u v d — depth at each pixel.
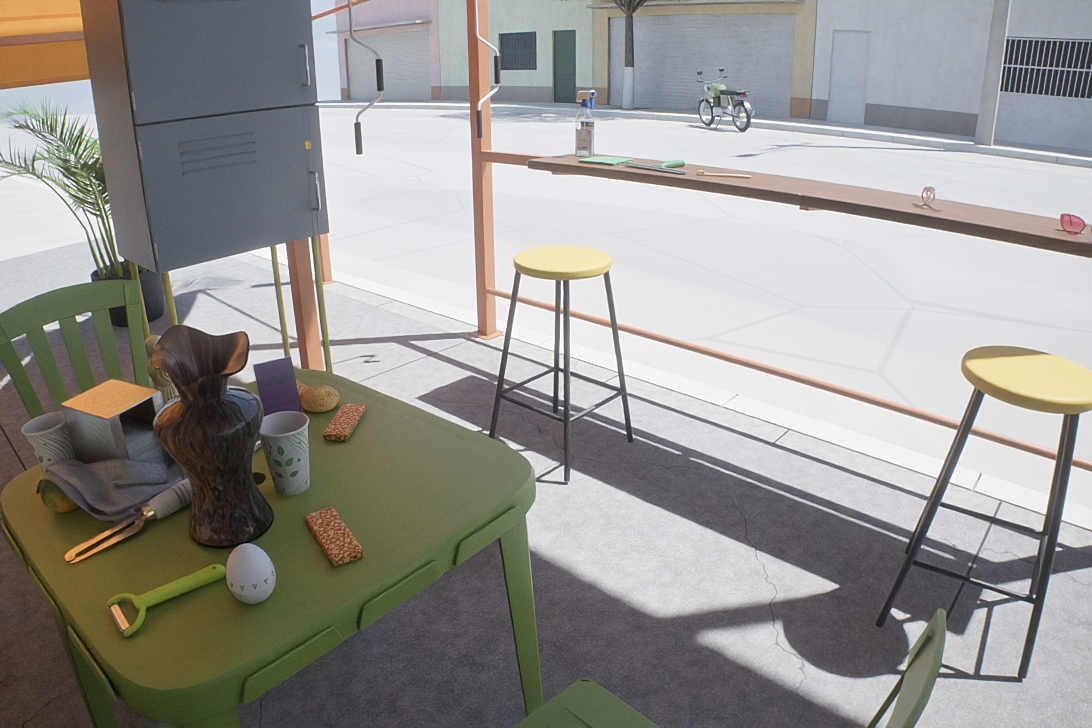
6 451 2.646
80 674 1.230
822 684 1.562
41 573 0.898
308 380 1.474
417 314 4.025
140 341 1.786
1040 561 1.583
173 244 2.024
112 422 1.010
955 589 1.818
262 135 2.132
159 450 1.118
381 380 3.217
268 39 2.053
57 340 3.822
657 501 2.299
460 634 1.777
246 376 3.291
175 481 1.087
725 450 2.580
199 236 2.076
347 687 1.613
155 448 1.109
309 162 2.275
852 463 2.458
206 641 0.793
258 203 2.187
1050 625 1.654
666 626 1.778
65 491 0.990
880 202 1.923
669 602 1.861
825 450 2.550
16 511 1.030
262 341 3.704
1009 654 1.581
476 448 1.208
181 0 1.830
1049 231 1.628
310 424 1.295
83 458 1.077
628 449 2.610
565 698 1.045
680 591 1.899
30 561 0.929
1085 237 1.575
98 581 0.885
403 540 0.978
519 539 1.177
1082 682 1.476
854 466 2.439
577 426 2.782
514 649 1.725
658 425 2.771
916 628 1.698
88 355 3.592
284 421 1.100
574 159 2.702
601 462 2.533
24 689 1.553
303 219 2.317
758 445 2.604
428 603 1.885
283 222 2.268
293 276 2.827
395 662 1.689
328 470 1.148
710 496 2.313
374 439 1.240
